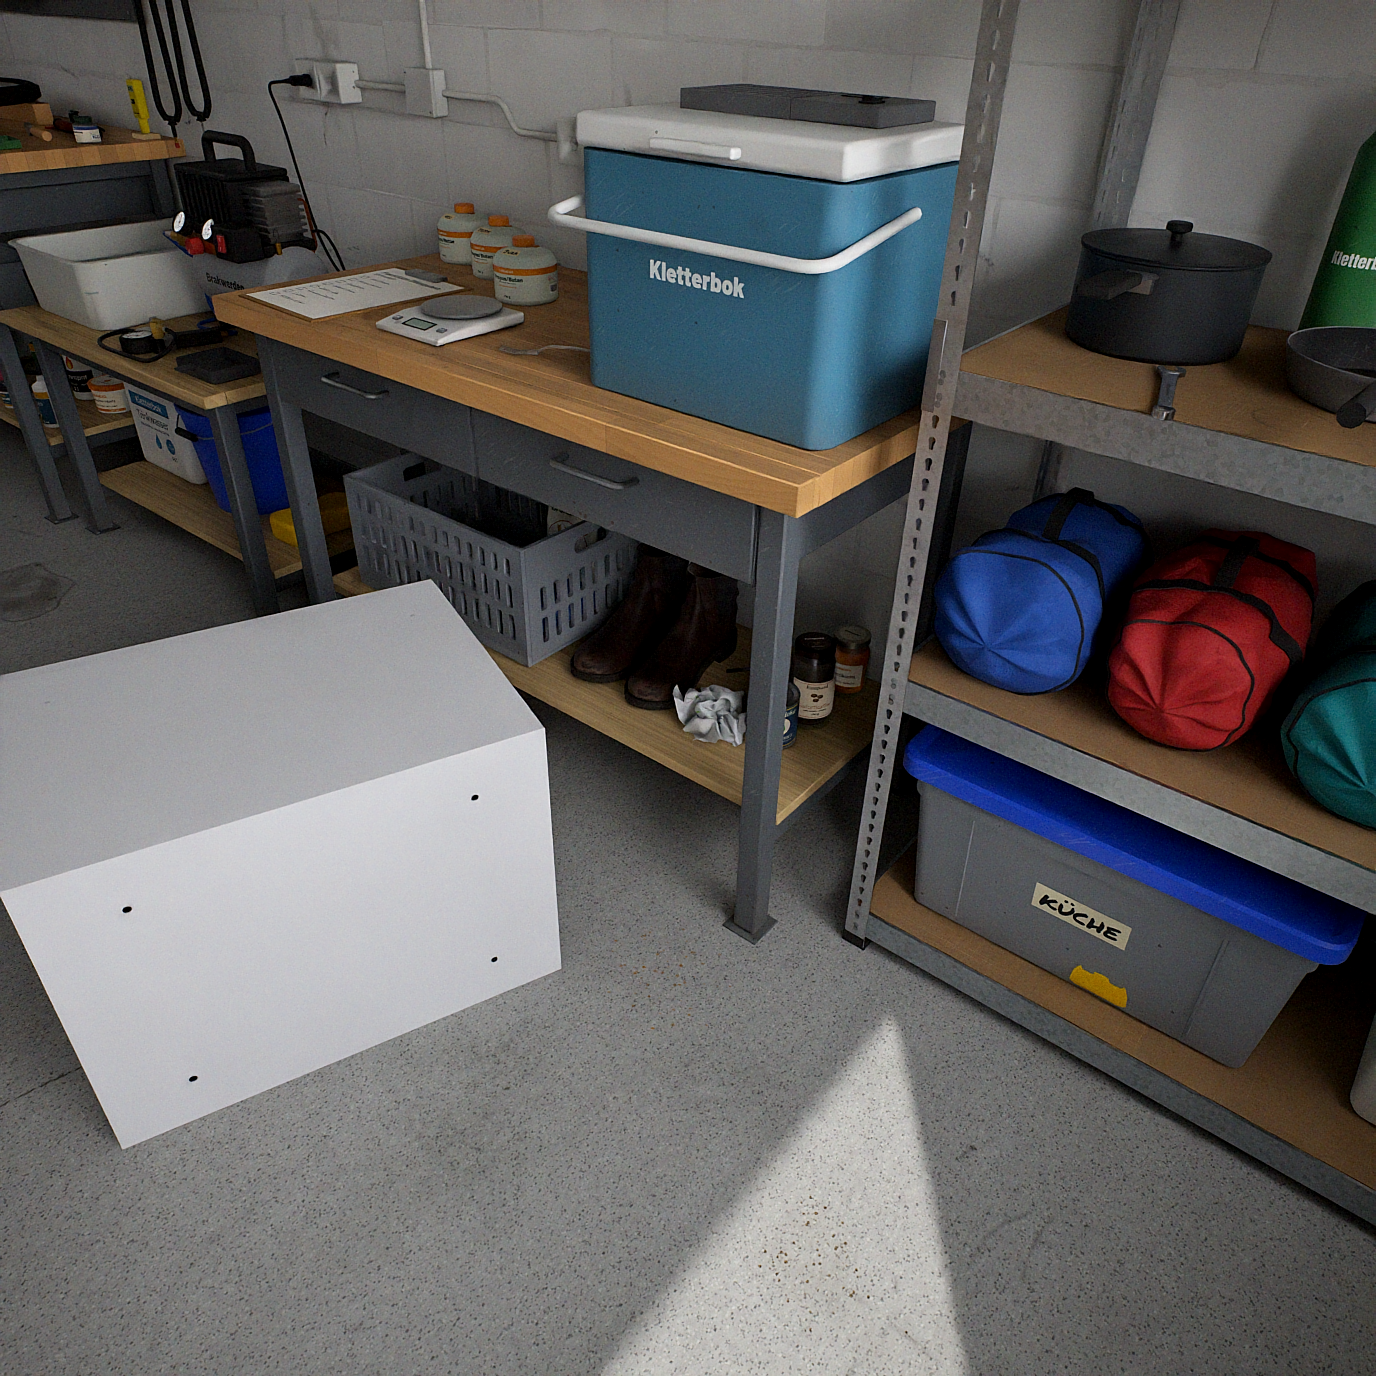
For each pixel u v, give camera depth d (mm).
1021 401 1088
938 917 1573
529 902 1462
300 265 2113
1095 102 1345
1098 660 1393
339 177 2349
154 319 2159
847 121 1168
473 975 1477
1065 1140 1354
